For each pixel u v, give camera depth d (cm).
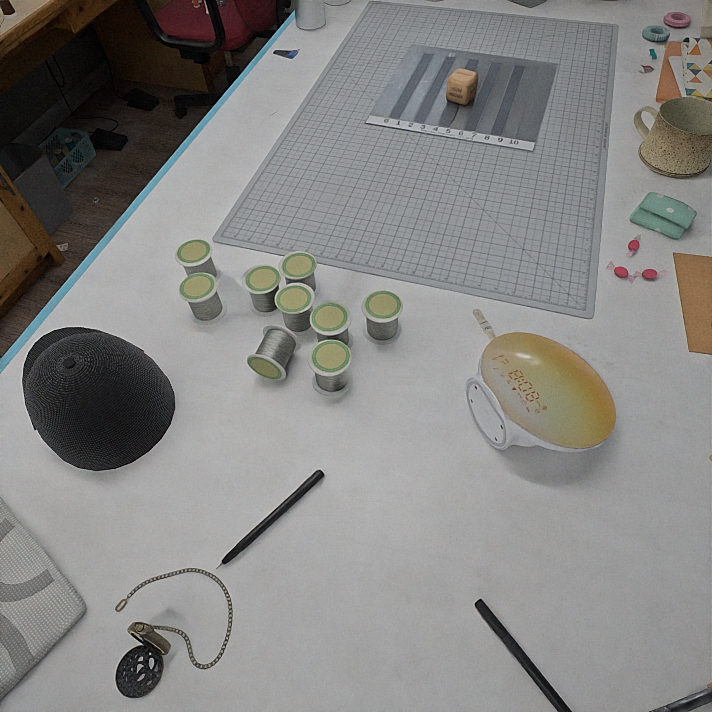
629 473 61.8
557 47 117.4
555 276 79.2
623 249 82.2
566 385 60.7
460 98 104.1
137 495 62.7
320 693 50.7
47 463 65.5
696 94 98.8
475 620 53.7
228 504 61.6
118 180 241.8
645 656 51.4
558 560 56.7
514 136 99.1
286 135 102.4
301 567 57.3
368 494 61.6
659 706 49.1
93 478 64.1
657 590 54.7
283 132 103.0
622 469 62.1
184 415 68.5
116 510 61.7
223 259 84.4
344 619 54.3
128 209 92.2
